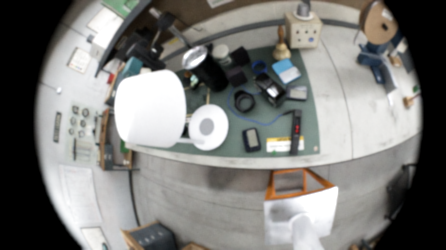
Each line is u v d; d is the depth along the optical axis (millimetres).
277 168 374
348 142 278
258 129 424
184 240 1277
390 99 172
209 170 1419
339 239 468
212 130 473
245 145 412
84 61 1019
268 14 473
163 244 1058
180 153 537
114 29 354
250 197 1157
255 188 1165
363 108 264
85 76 1138
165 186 1645
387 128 178
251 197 1153
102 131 1400
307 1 325
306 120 362
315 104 361
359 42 278
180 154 536
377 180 488
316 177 548
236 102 466
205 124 492
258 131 422
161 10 433
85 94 1202
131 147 756
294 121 362
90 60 1166
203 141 470
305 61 403
